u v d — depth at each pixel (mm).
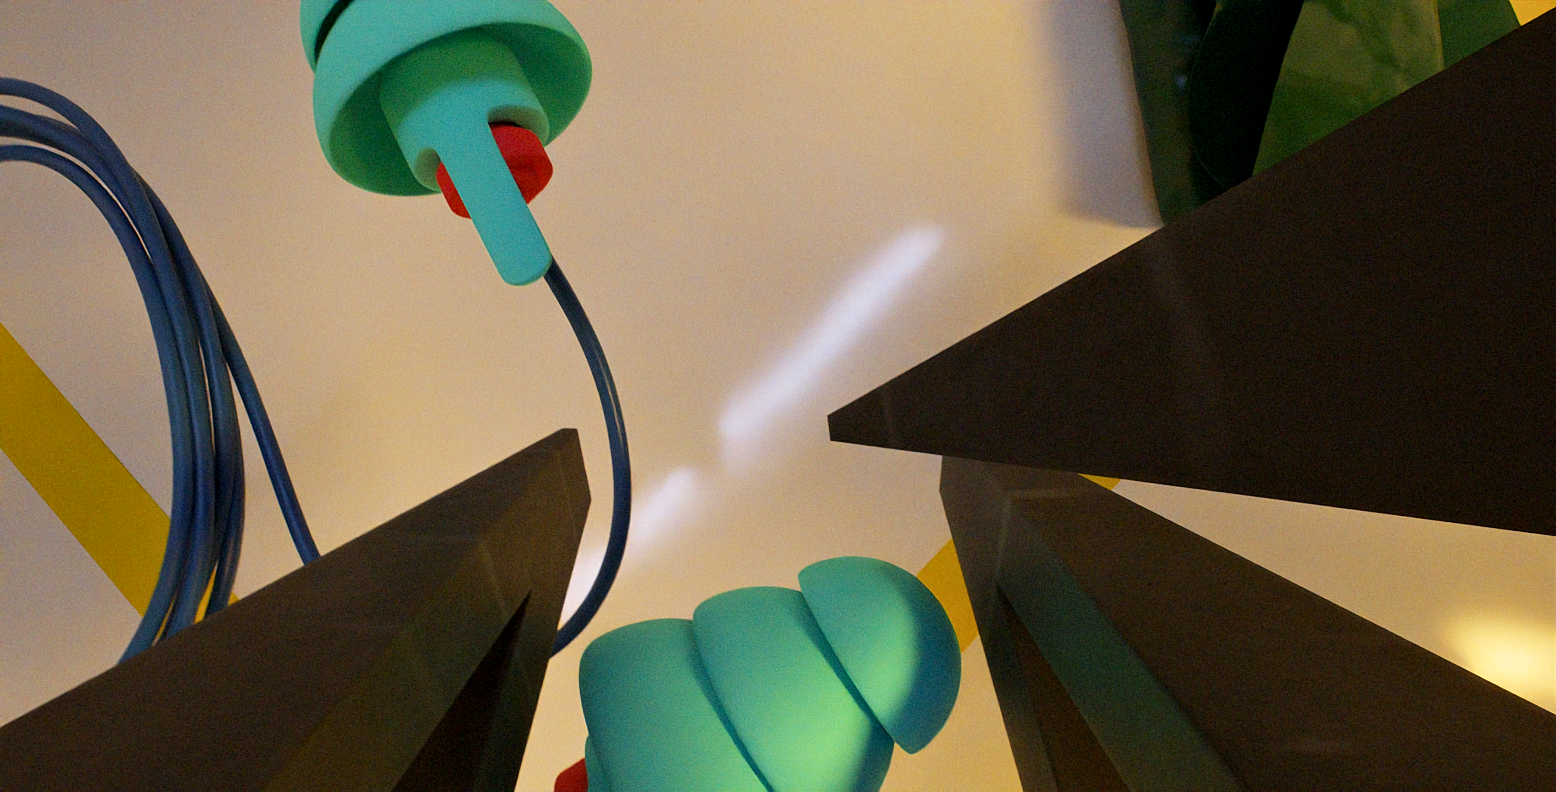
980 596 87
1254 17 240
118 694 54
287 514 117
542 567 87
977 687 248
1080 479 77
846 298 267
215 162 280
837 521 257
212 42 287
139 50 287
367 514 261
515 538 80
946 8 281
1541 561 250
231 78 285
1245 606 58
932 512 256
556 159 277
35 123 121
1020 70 277
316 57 104
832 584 88
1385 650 53
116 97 285
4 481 266
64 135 120
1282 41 245
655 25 283
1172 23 257
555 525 90
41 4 291
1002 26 280
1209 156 246
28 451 266
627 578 256
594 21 284
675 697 84
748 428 262
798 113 277
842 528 256
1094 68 277
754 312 267
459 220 275
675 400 264
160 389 269
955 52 279
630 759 81
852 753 83
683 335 267
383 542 72
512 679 80
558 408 264
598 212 274
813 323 266
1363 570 250
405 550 71
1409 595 249
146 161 281
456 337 269
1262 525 253
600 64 282
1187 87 254
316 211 276
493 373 267
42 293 275
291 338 270
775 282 269
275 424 266
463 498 79
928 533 255
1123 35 278
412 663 62
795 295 268
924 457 259
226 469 115
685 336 267
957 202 271
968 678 249
